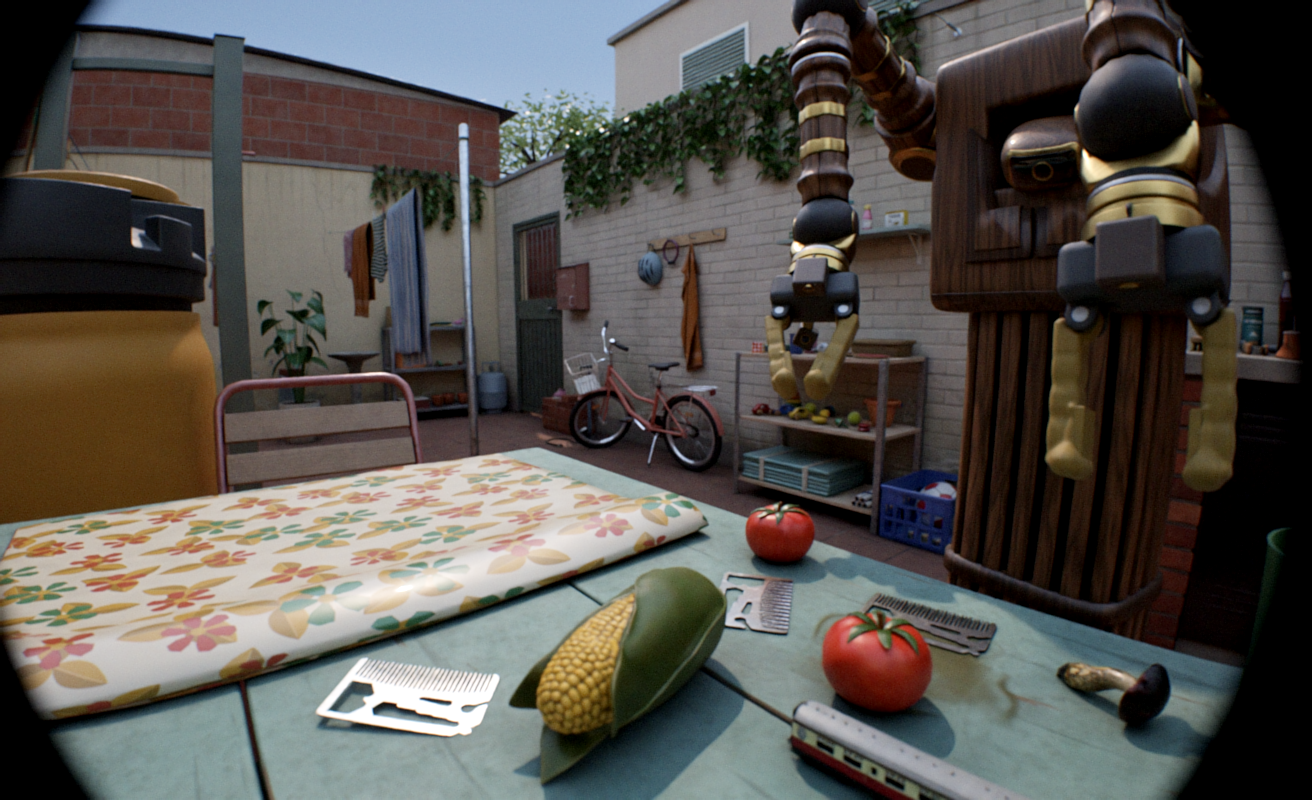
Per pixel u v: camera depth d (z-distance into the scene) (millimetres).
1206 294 264
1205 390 262
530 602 426
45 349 769
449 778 252
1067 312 325
